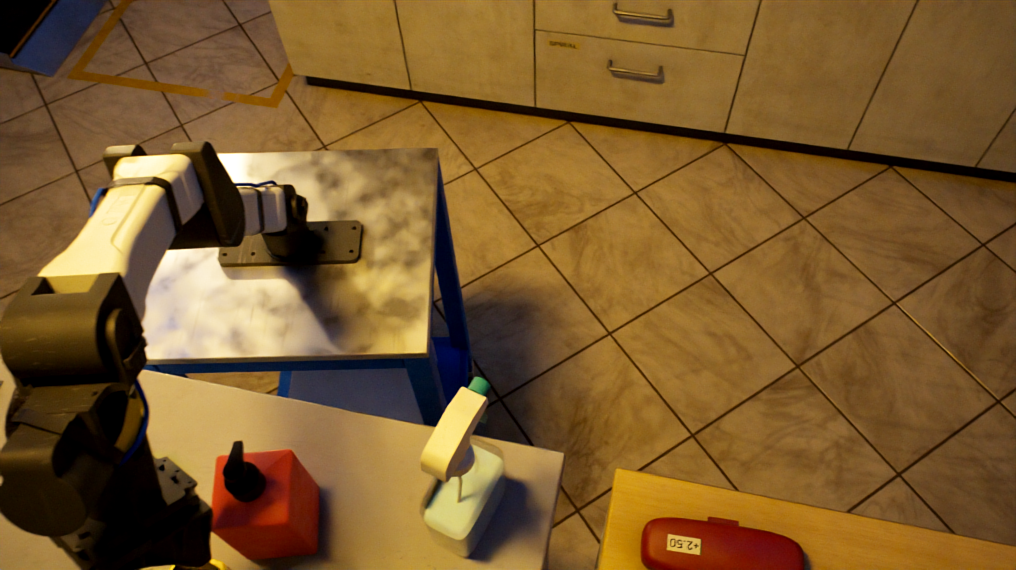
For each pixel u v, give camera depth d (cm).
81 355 56.0
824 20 186.5
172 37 266.6
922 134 208.5
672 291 209.0
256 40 264.5
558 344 202.0
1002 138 204.0
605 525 93.1
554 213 223.5
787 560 83.2
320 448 97.2
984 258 211.1
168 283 115.9
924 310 203.6
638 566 86.8
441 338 180.6
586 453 186.9
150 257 67.0
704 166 230.4
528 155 234.8
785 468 183.5
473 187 229.2
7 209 230.7
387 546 90.8
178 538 68.9
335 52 229.6
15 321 56.1
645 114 223.8
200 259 117.9
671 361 198.5
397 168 125.7
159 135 243.9
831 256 213.0
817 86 202.9
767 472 183.1
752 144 233.0
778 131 218.4
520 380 197.2
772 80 204.4
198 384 102.2
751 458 185.0
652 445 187.4
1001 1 173.2
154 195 69.0
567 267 214.0
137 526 63.6
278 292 114.5
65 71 259.8
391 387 162.2
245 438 98.2
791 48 195.0
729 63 202.8
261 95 251.2
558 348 201.5
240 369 112.6
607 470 184.6
